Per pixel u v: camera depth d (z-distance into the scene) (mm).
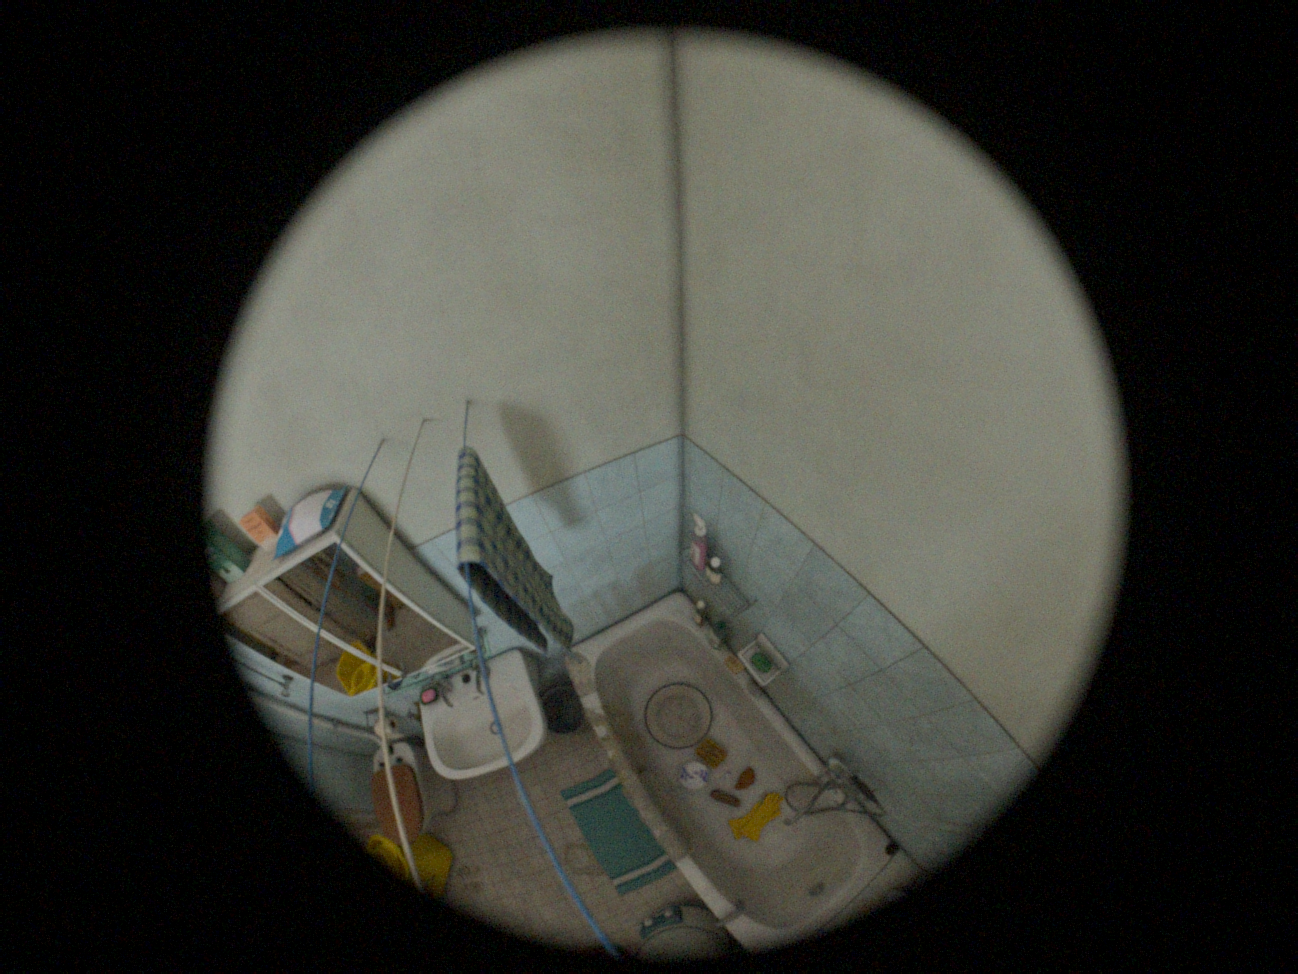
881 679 454
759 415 547
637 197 393
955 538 275
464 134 180
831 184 213
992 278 132
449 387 436
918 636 360
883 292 247
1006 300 130
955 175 99
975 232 121
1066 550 134
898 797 431
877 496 378
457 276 333
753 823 837
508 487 635
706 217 405
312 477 323
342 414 323
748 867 661
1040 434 147
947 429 249
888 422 321
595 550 937
